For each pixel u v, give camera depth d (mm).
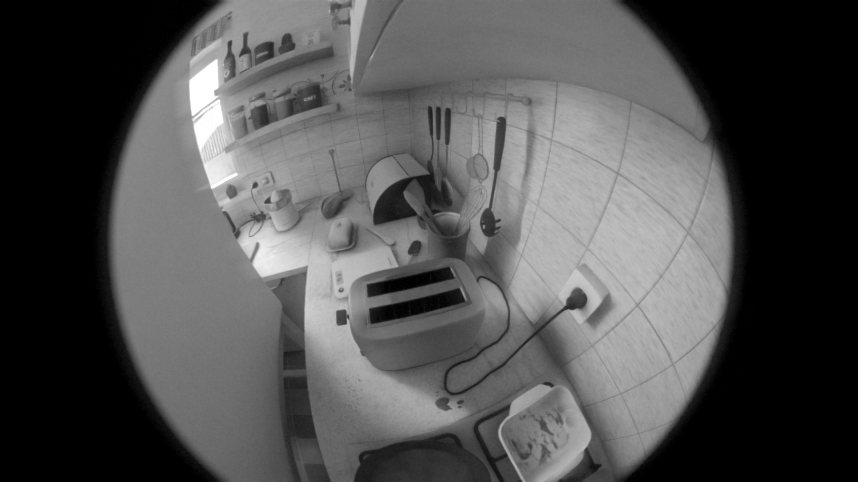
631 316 181
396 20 73
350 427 289
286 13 325
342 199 1045
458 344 374
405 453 220
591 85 142
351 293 363
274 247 777
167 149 101
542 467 139
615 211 206
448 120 531
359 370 407
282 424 276
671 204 98
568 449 149
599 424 176
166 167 111
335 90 789
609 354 218
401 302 348
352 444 254
